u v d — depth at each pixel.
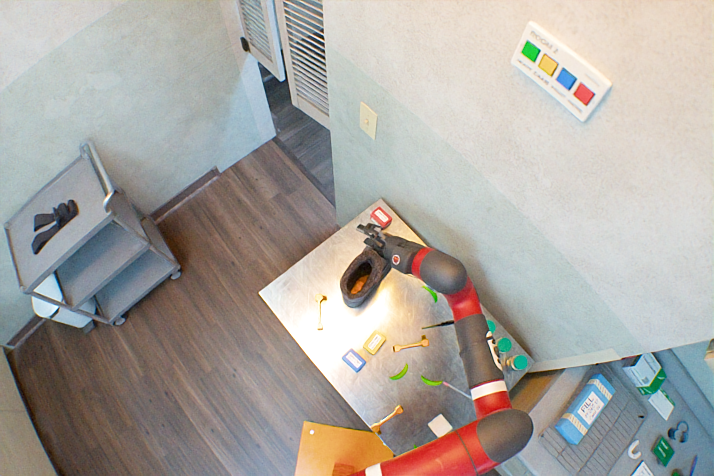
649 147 0.423
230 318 1.950
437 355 1.094
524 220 0.773
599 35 0.383
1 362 1.561
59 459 1.546
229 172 2.289
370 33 0.768
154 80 1.430
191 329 1.914
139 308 1.938
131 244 1.580
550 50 0.451
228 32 1.520
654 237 0.500
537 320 0.982
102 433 1.647
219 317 1.949
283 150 2.358
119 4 1.039
